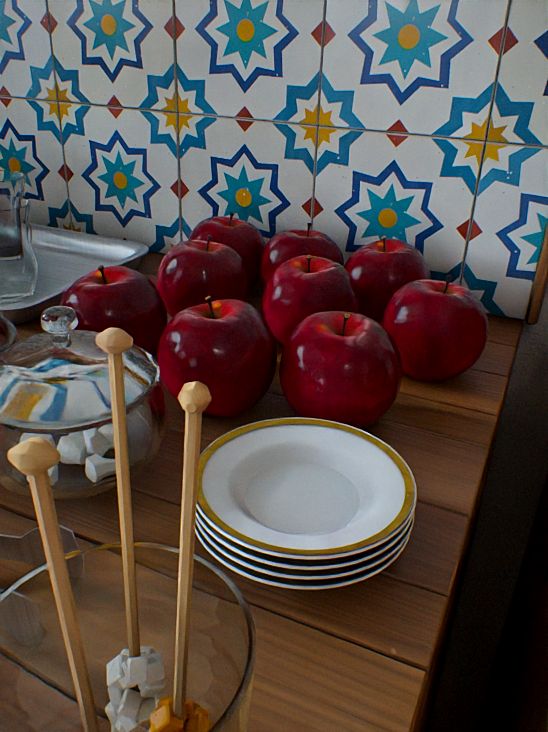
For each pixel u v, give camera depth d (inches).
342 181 24.07
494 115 21.05
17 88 28.35
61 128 28.34
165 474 14.75
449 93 21.34
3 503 13.67
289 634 10.96
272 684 10.11
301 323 16.22
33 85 27.94
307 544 11.12
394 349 15.84
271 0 22.46
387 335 15.92
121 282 18.07
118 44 25.49
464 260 23.49
